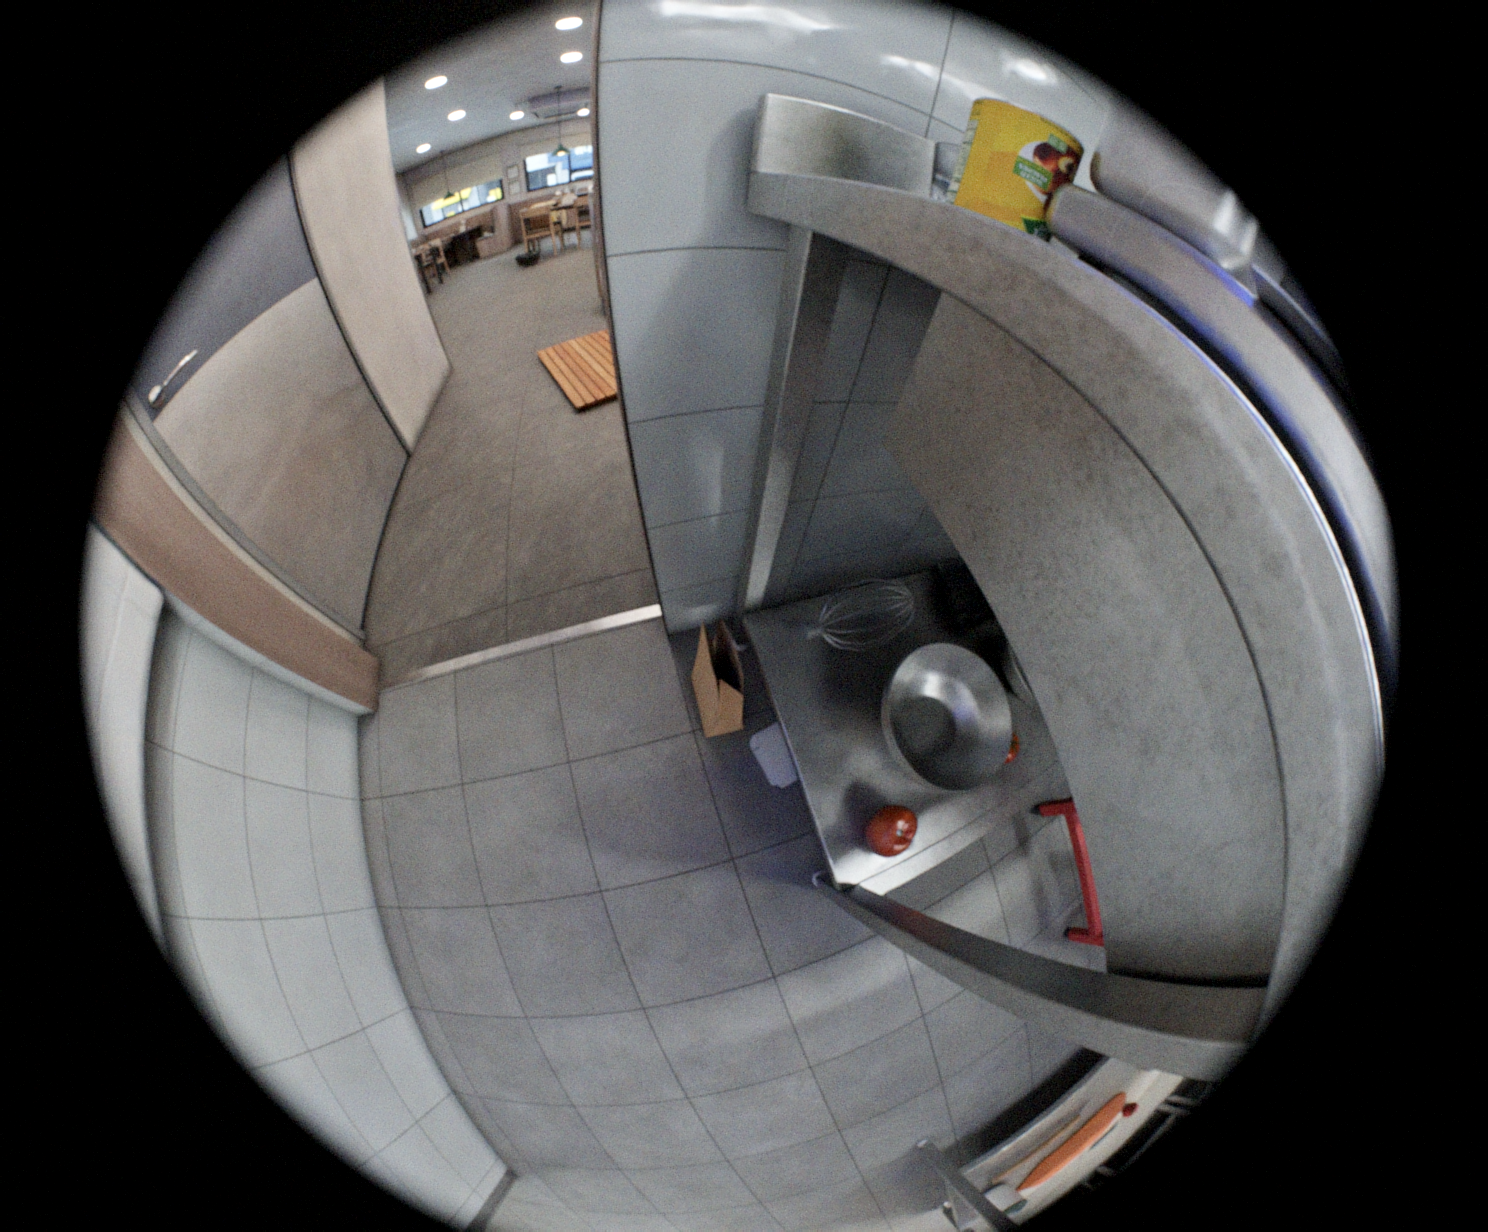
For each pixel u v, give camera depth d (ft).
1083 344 0.202
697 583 2.538
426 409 4.315
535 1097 1.233
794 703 2.251
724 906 2.244
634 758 2.651
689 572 2.391
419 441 4.114
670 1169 0.961
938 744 2.094
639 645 3.032
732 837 2.466
